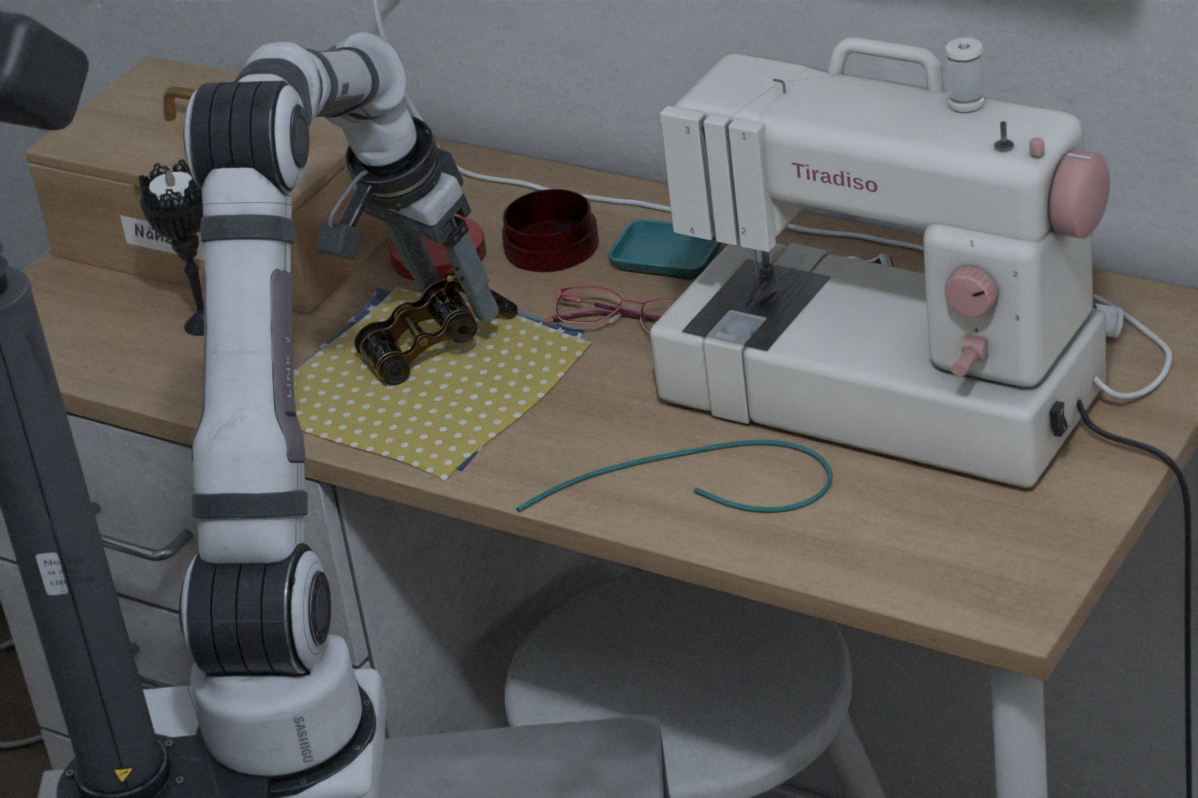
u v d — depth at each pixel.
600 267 2.343
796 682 2.347
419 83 2.528
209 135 1.774
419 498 2.130
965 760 2.659
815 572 1.986
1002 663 1.910
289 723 1.799
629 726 2.106
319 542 2.228
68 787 1.838
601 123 2.442
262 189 1.776
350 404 2.220
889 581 1.969
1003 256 1.942
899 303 2.115
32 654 2.536
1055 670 2.532
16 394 1.632
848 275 2.154
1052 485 2.035
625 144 2.442
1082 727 2.555
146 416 2.248
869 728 2.703
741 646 2.394
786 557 2.004
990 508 2.022
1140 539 2.394
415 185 2.121
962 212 1.951
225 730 1.809
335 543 2.225
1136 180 2.190
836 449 2.100
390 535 2.291
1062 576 1.952
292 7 2.557
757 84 2.045
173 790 1.823
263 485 1.763
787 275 2.162
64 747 2.598
